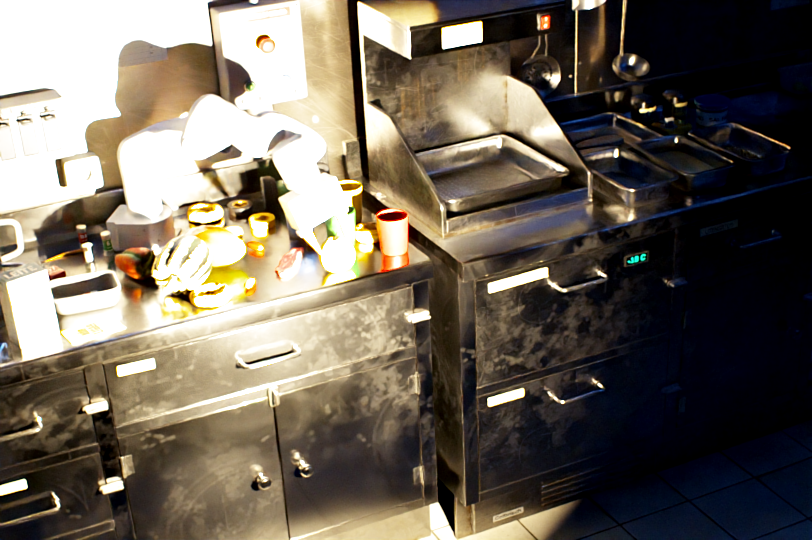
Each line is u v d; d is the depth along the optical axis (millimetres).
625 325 3364
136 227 3128
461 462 3342
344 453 3212
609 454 3545
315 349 3041
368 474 3275
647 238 3267
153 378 2887
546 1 3150
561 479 3551
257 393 3024
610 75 3778
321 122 3443
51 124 3051
